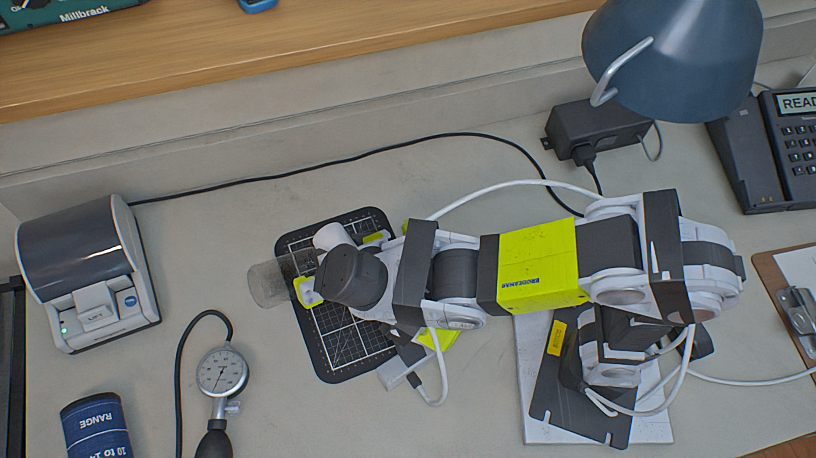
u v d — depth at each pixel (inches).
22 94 18.64
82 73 19.10
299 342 32.54
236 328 32.78
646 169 38.54
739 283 19.39
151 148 33.32
